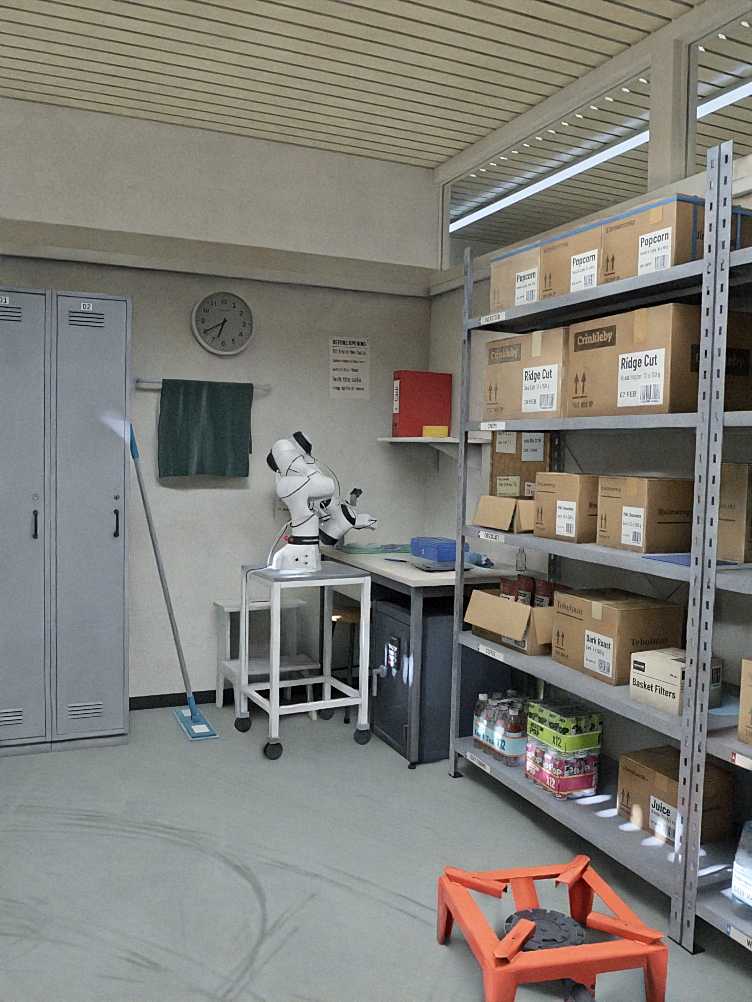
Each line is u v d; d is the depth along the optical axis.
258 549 4.046
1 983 1.852
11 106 3.480
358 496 3.835
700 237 2.242
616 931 1.824
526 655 2.799
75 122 3.587
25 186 3.525
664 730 2.135
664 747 2.568
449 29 2.842
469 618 3.061
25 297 3.135
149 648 3.865
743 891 1.931
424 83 3.266
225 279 3.897
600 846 2.364
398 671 3.377
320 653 4.131
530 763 2.746
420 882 2.368
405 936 2.097
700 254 2.245
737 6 2.502
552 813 2.576
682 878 2.067
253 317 3.916
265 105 3.516
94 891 2.265
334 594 4.221
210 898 2.251
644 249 2.307
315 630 4.192
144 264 3.696
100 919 2.130
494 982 1.696
